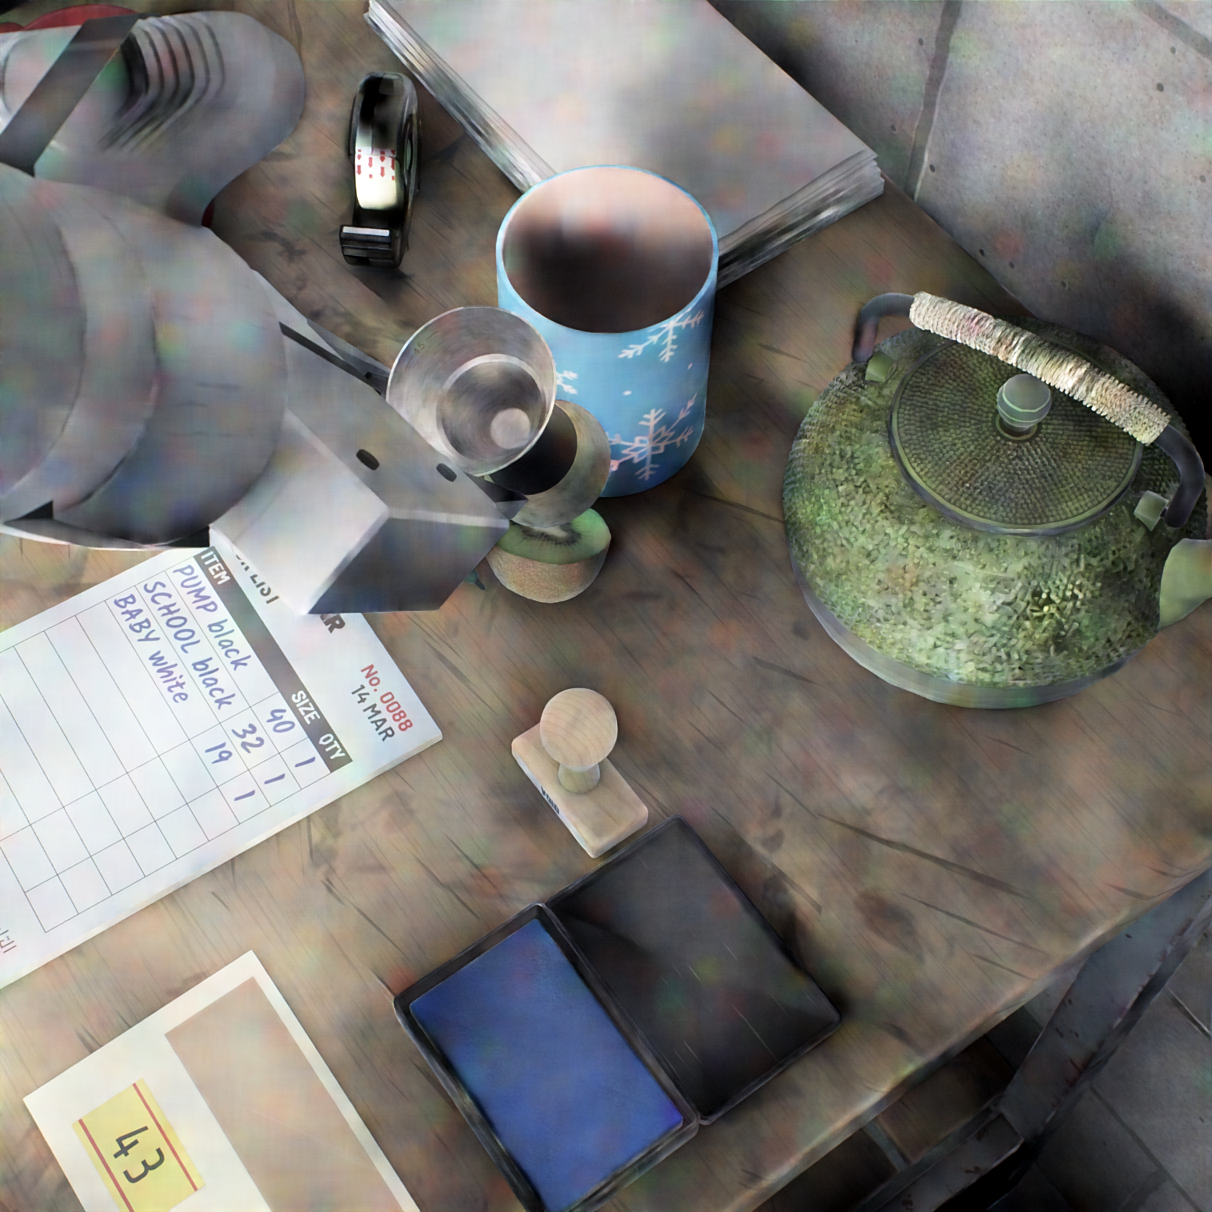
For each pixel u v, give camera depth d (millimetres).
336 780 827
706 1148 755
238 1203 742
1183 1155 1355
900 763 838
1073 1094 1338
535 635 871
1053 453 773
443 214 998
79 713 844
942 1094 1427
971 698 805
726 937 795
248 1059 769
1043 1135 1422
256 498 446
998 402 766
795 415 933
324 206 1000
